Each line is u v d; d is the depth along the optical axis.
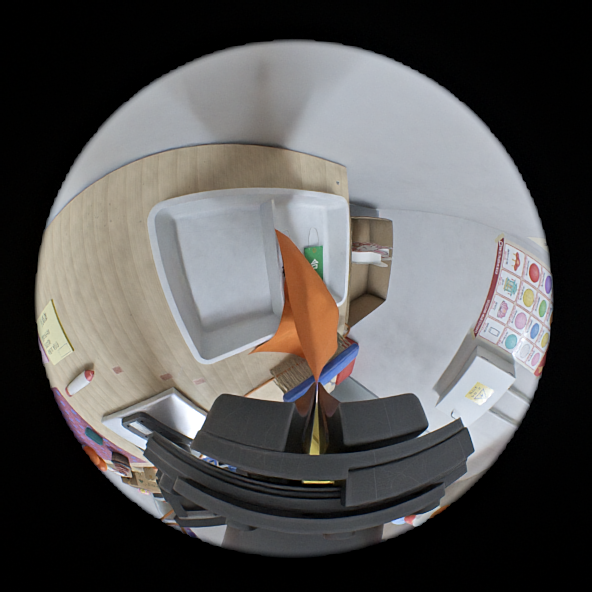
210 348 0.142
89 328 0.061
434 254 0.527
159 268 0.084
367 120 0.064
